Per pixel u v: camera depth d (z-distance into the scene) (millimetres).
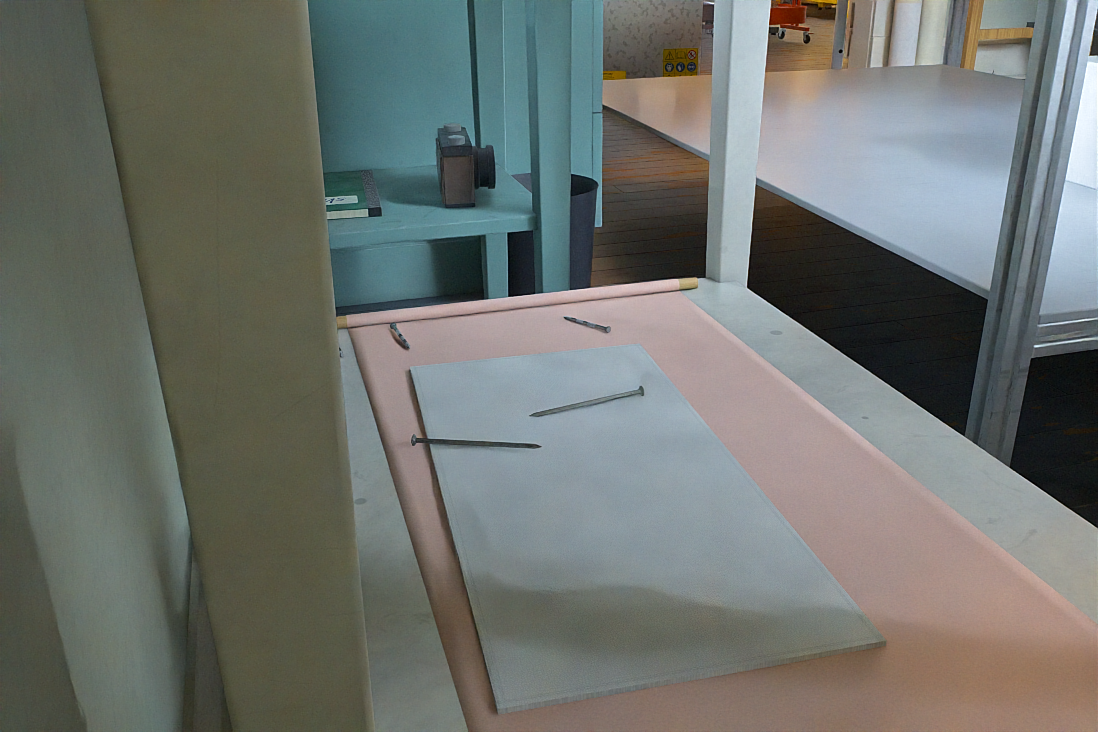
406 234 1131
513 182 1322
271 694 277
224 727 610
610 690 502
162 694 523
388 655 533
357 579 271
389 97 1653
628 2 3694
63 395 387
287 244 229
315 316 237
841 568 601
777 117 2159
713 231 1084
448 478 698
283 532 258
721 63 1010
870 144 1879
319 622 272
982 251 1250
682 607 562
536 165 1139
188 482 245
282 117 217
